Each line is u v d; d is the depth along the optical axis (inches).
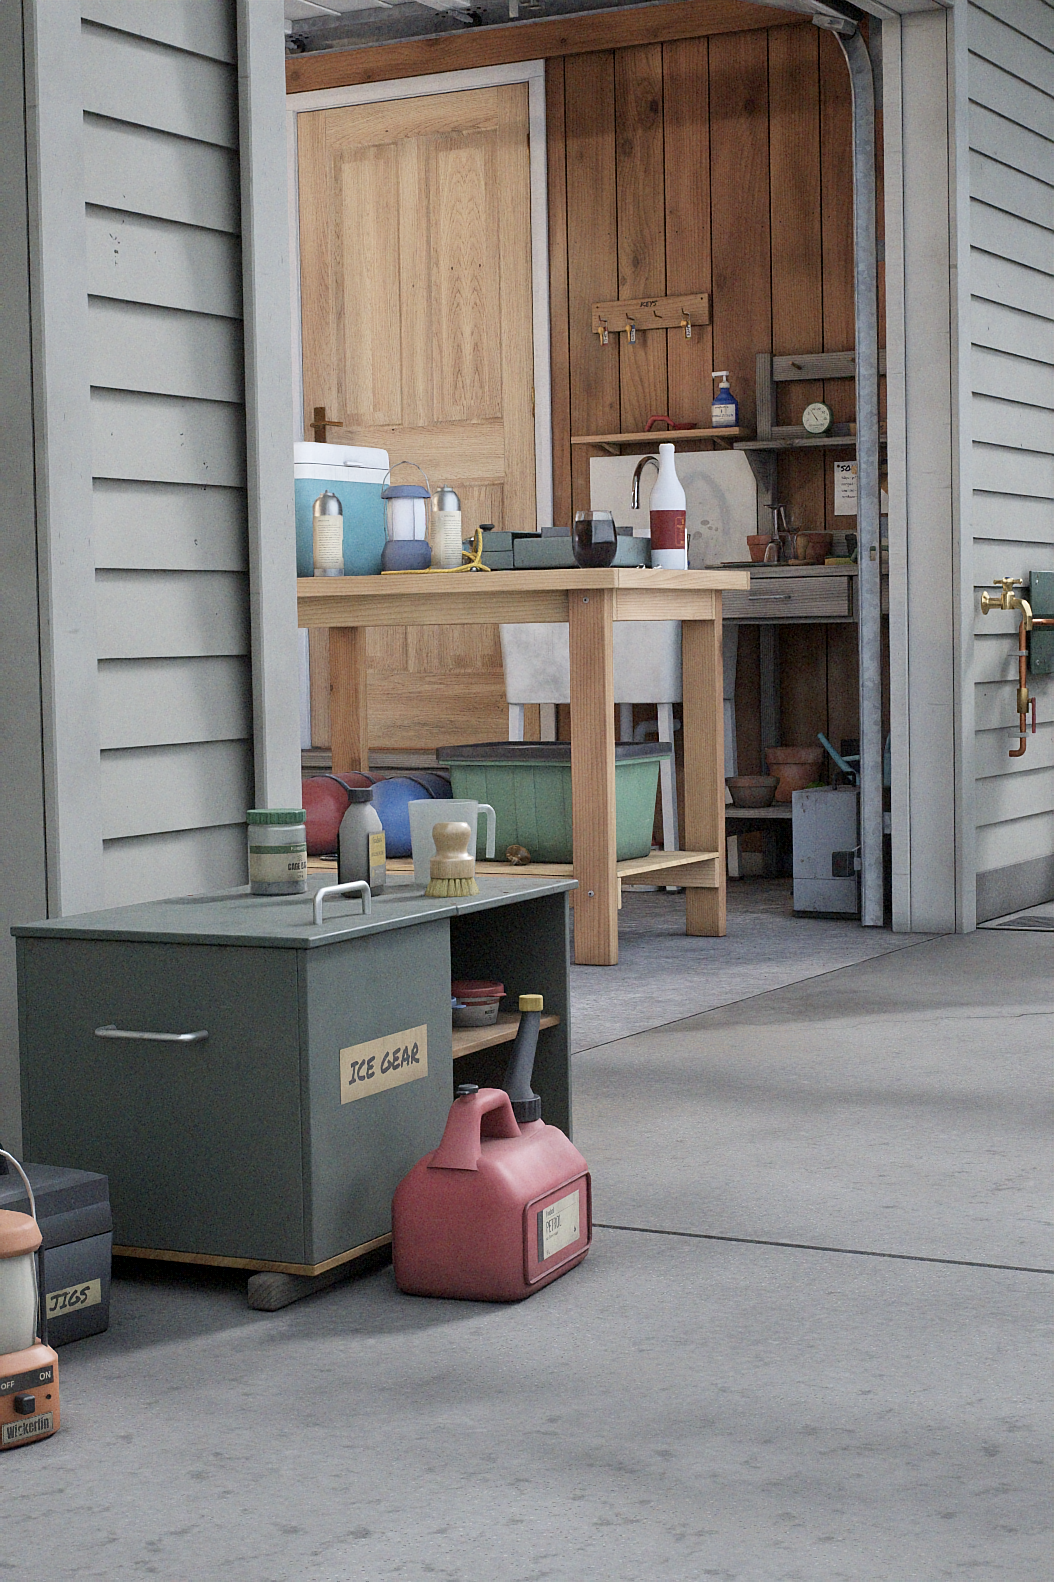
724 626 290.02
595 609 220.12
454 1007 124.83
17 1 124.16
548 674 285.87
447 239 315.18
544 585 220.09
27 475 125.68
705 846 241.05
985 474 248.04
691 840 241.70
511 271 311.06
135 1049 113.41
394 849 238.60
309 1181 109.98
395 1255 112.50
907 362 239.11
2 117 125.03
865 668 245.67
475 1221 110.50
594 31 302.80
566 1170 115.23
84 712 127.94
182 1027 112.27
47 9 124.56
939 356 237.60
